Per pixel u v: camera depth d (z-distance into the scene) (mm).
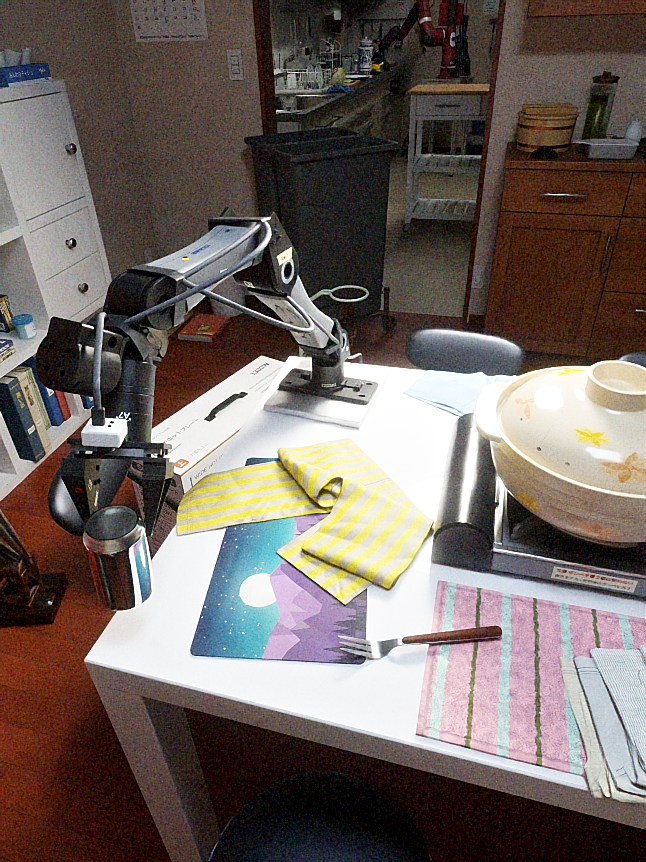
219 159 2947
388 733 635
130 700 745
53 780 1275
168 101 2855
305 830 784
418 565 827
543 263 2433
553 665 691
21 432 2073
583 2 2024
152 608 778
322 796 821
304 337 1053
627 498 658
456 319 3115
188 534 888
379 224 2673
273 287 866
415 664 702
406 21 5471
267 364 1915
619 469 674
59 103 2044
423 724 638
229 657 715
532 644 715
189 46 2694
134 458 641
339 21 5750
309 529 884
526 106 2366
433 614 754
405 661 705
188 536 884
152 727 774
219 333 3049
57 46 2408
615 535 701
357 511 893
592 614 748
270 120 2820
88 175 2692
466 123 5728
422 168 4071
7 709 1410
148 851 1162
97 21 2614
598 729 618
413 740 629
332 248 2629
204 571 828
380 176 2551
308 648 720
